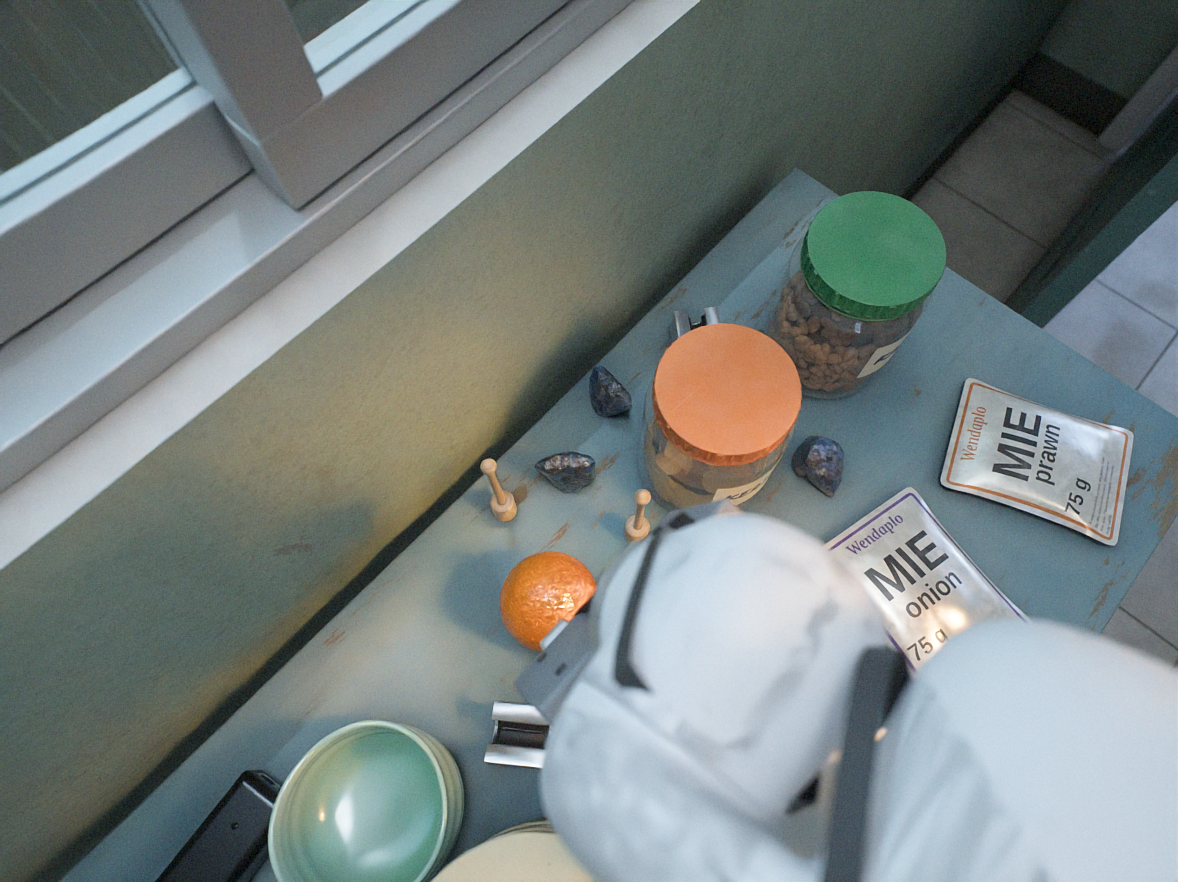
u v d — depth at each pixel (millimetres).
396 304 442
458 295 487
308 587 595
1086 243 1059
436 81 410
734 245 763
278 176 371
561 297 608
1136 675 174
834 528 656
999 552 652
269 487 465
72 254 357
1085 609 637
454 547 641
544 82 462
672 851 190
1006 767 166
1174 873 147
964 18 1041
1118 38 1616
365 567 655
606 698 224
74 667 434
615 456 676
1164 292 1620
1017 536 658
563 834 222
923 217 592
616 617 267
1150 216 960
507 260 506
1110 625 1359
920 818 171
